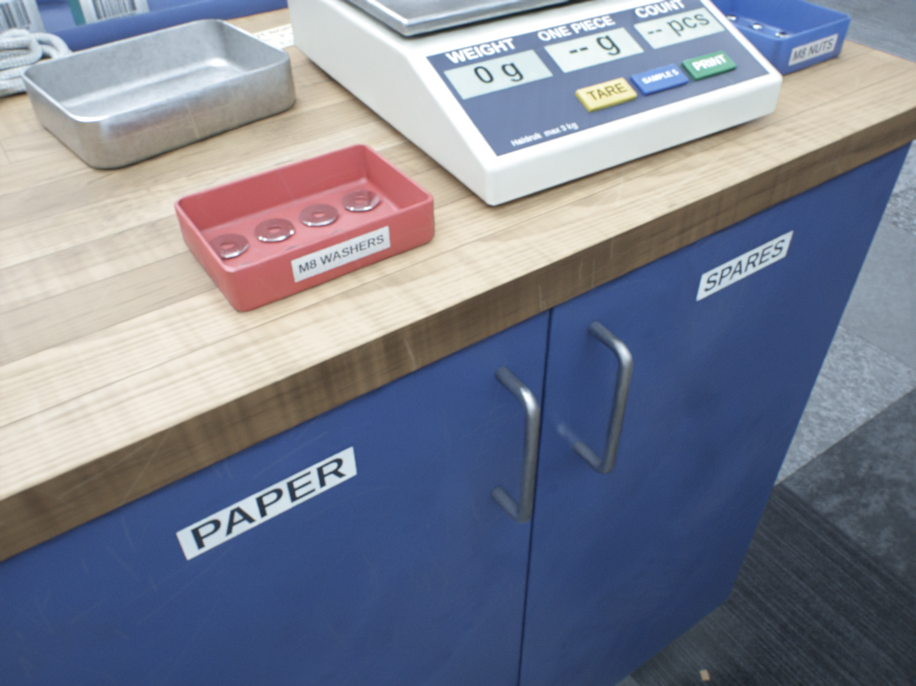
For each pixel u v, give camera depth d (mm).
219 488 429
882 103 614
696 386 711
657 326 610
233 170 541
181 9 743
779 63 640
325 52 626
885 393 1659
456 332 439
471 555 639
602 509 740
